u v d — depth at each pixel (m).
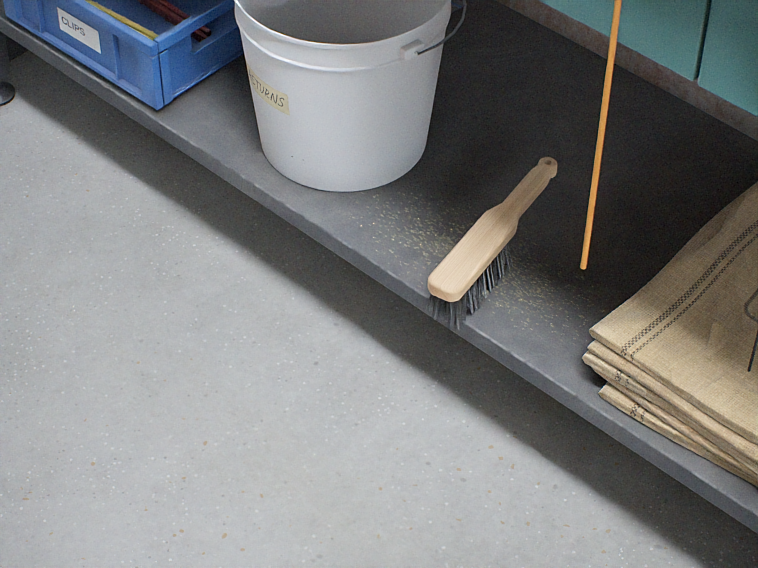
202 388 2.128
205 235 2.334
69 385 2.129
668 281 1.877
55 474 2.023
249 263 2.294
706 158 2.160
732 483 1.771
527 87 2.262
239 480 2.021
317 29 2.193
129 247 2.315
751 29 1.353
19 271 2.279
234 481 2.020
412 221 2.066
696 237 1.929
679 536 1.964
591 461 2.047
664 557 1.941
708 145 2.179
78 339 2.187
